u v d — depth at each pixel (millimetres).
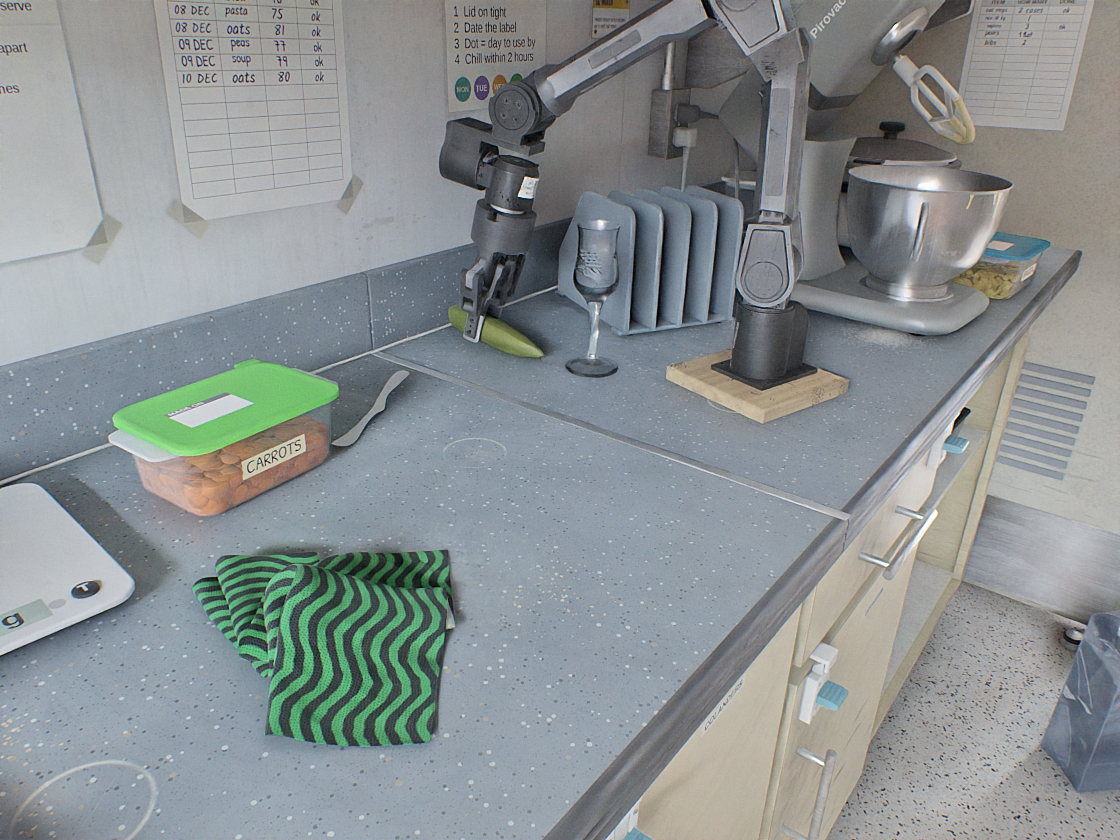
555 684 553
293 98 913
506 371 1033
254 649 548
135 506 735
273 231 943
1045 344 1904
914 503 1142
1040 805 1586
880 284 1241
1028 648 1986
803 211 1282
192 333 871
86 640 579
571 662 573
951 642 1998
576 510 748
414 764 492
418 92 1051
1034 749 1709
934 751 1697
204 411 737
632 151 1464
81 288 795
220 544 686
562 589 645
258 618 570
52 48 720
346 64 957
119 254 815
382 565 662
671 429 900
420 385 988
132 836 444
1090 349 1853
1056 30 1706
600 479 799
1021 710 1805
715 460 840
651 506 758
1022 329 1296
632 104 1425
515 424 901
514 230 1021
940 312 1174
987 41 1783
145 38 779
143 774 480
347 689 534
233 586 605
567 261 1267
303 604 552
